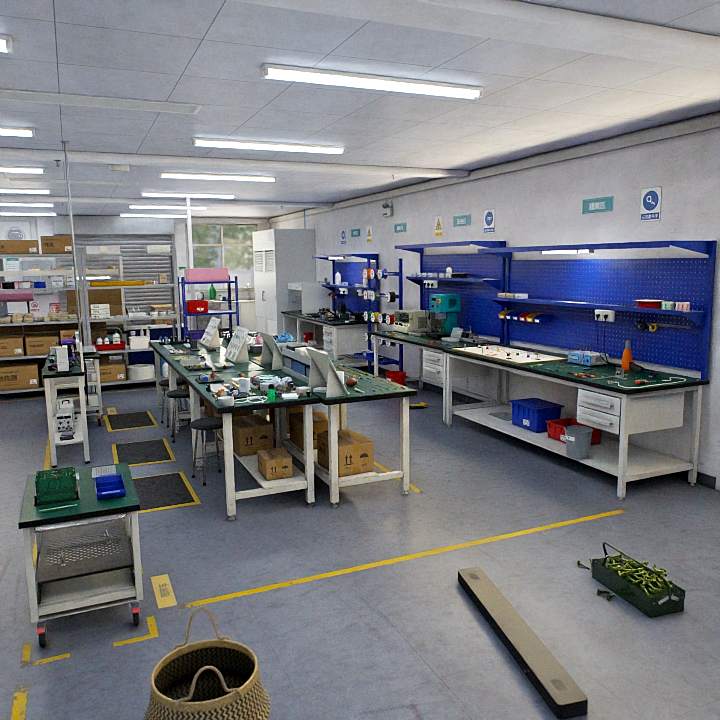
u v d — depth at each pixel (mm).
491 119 4657
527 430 5875
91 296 9375
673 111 4487
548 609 3174
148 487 4970
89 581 3169
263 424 5168
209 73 3427
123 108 4141
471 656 2807
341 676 2685
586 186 5732
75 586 3122
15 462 5681
